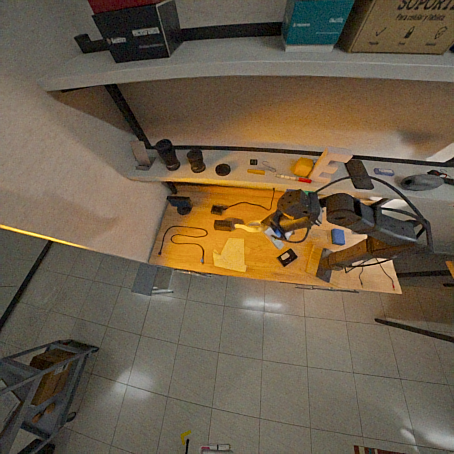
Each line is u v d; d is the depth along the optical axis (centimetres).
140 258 74.5
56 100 32.7
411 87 36.4
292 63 21.6
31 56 27.3
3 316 146.2
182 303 148.9
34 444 101.6
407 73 20.2
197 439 103.7
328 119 47.9
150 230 81.5
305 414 106.4
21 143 28.0
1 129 25.1
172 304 148.9
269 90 42.9
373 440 97.0
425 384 107.9
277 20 30.0
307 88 40.9
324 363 119.9
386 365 115.5
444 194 44.5
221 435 104.1
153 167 57.7
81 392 119.1
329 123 49.1
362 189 47.2
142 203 72.0
